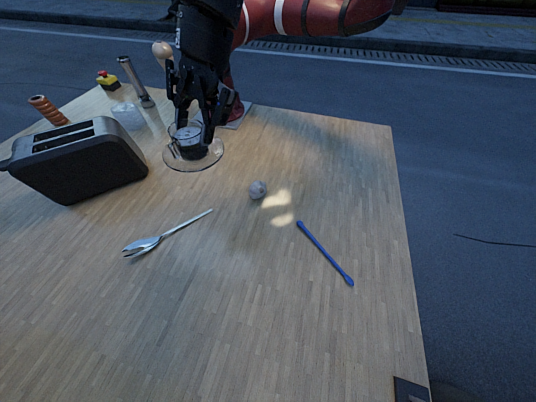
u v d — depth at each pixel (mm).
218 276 470
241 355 384
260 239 527
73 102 926
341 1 493
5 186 627
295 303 438
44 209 577
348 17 475
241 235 534
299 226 539
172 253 503
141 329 407
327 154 727
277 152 732
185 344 393
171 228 544
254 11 576
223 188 629
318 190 627
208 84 273
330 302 440
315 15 519
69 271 475
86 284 458
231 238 528
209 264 487
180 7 226
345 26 494
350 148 748
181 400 347
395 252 509
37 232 534
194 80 272
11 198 599
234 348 390
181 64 283
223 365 375
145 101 871
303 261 493
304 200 604
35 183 486
